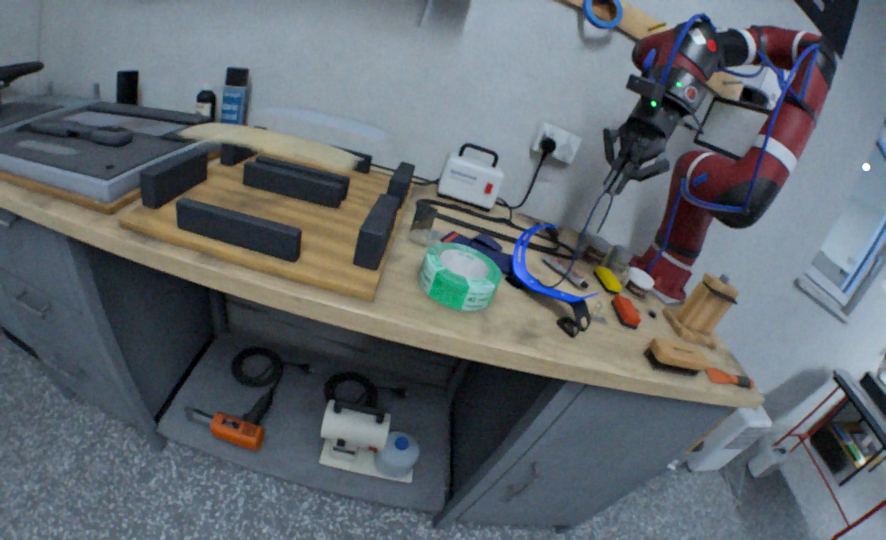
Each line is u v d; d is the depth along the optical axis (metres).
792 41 0.395
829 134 0.760
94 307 0.493
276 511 0.849
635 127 0.467
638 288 0.738
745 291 1.171
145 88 0.739
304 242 0.476
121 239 0.356
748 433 1.257
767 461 1.433
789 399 1.705
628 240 1.059
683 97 0.383
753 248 1.056
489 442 0.873
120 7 0.562
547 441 0.651
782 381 1.566
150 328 0.765
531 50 0.756
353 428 0.864
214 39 0.694
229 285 0.398
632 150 0.472
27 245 0.388
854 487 1.570
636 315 0.615
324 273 0.433
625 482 0.807
